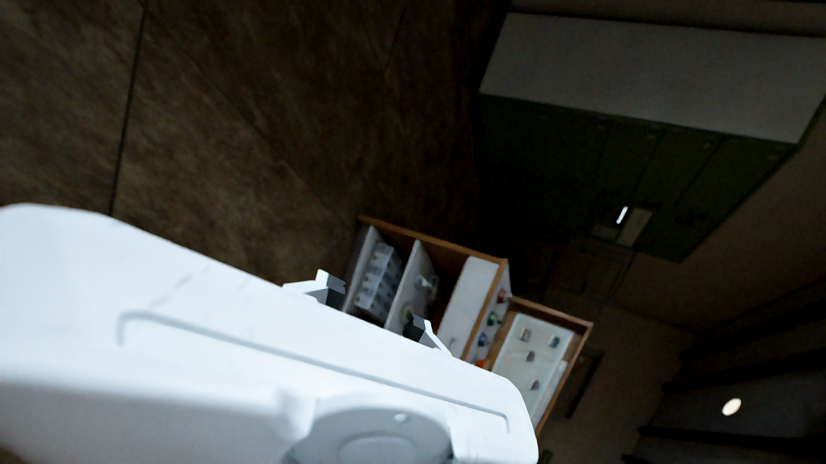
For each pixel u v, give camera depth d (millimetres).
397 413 82
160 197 693
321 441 86
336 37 879
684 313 3287
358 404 76
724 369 2771
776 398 2032
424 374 119
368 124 1102
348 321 109
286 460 86
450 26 1248
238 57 708
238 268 913
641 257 2720
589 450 4011
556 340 1364
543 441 4185
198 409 54
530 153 1697
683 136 1284
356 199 1200
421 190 1550
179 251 80
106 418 51
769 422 1994
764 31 1171
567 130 1478
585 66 1353
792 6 1088
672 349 3649
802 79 1139
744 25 1178
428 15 1129
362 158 1142
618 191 1686
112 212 637
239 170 807
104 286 63
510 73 1451
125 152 617
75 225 66
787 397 1949
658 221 1765
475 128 1733
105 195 618
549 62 1396
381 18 974
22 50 478
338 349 96
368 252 1280
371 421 82
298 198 986
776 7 1105
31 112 507
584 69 1355
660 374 3704
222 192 794
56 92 520
